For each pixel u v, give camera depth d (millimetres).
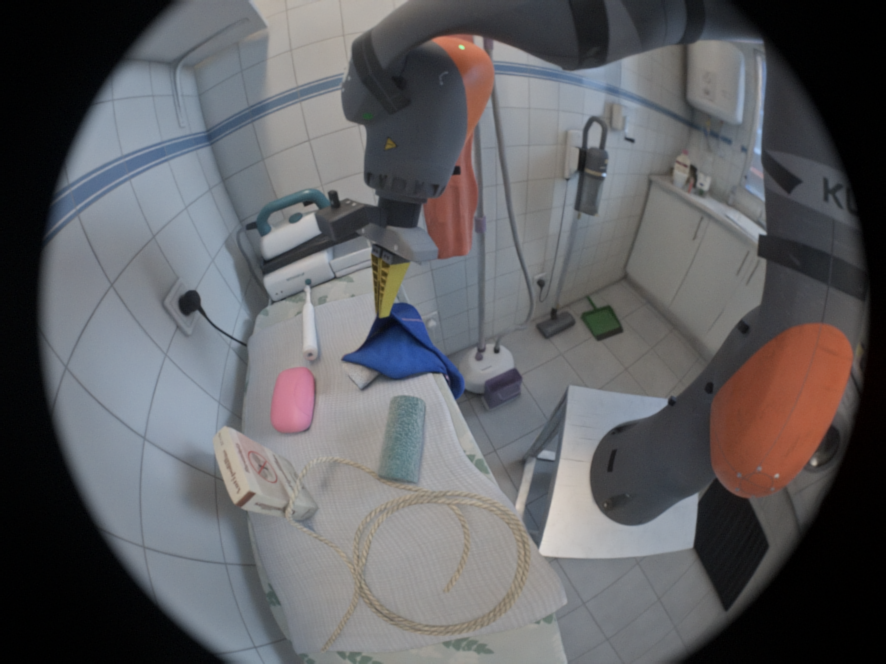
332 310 502
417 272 1024
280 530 207
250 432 311
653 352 1314
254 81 351
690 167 1003
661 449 251
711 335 1082
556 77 648
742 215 846
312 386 359
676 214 1119
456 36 336
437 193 259
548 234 1172
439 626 130
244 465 169
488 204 944
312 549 197
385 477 259
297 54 358
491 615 137
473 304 1280
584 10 65
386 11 356
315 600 141
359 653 88
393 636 117
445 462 289
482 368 1182
